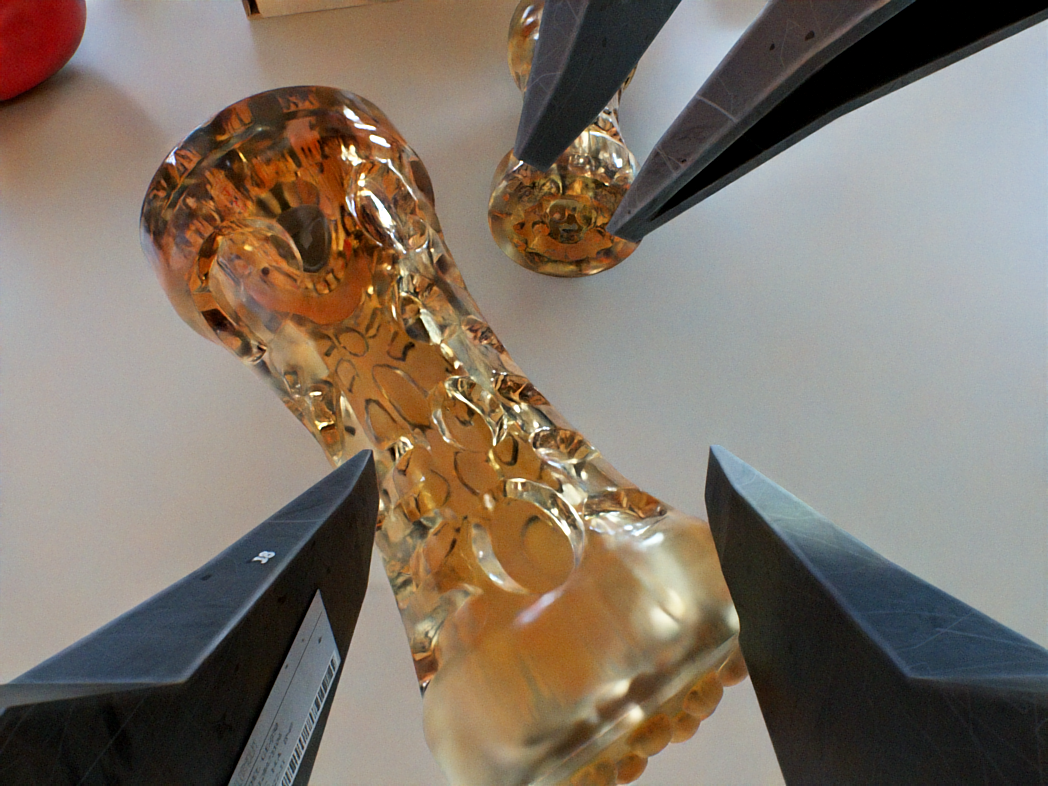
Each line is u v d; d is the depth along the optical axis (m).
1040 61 0.396
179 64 0.413
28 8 0.360
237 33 0.429
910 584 0.085
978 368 0.286
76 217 0.346
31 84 0.382
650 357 0.293
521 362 0.293
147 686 0.067
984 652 0.074
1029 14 0.122
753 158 0.128
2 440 0.278
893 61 0.126
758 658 0.106
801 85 0.129
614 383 0.286
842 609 0.082
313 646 0.100
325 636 0.103
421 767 0.213
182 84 0.403
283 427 0.278
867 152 0.358
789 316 0.303
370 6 0.442
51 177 0.362
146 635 0.079
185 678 0.072
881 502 0.256
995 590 0.238
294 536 0.098
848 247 0.323
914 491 0.258
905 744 0.072
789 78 0.108
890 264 0.317
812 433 0.272
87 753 0.059
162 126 0.382
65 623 0.239
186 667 0.074
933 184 0.344
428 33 0.425
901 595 0.083
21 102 0.397
